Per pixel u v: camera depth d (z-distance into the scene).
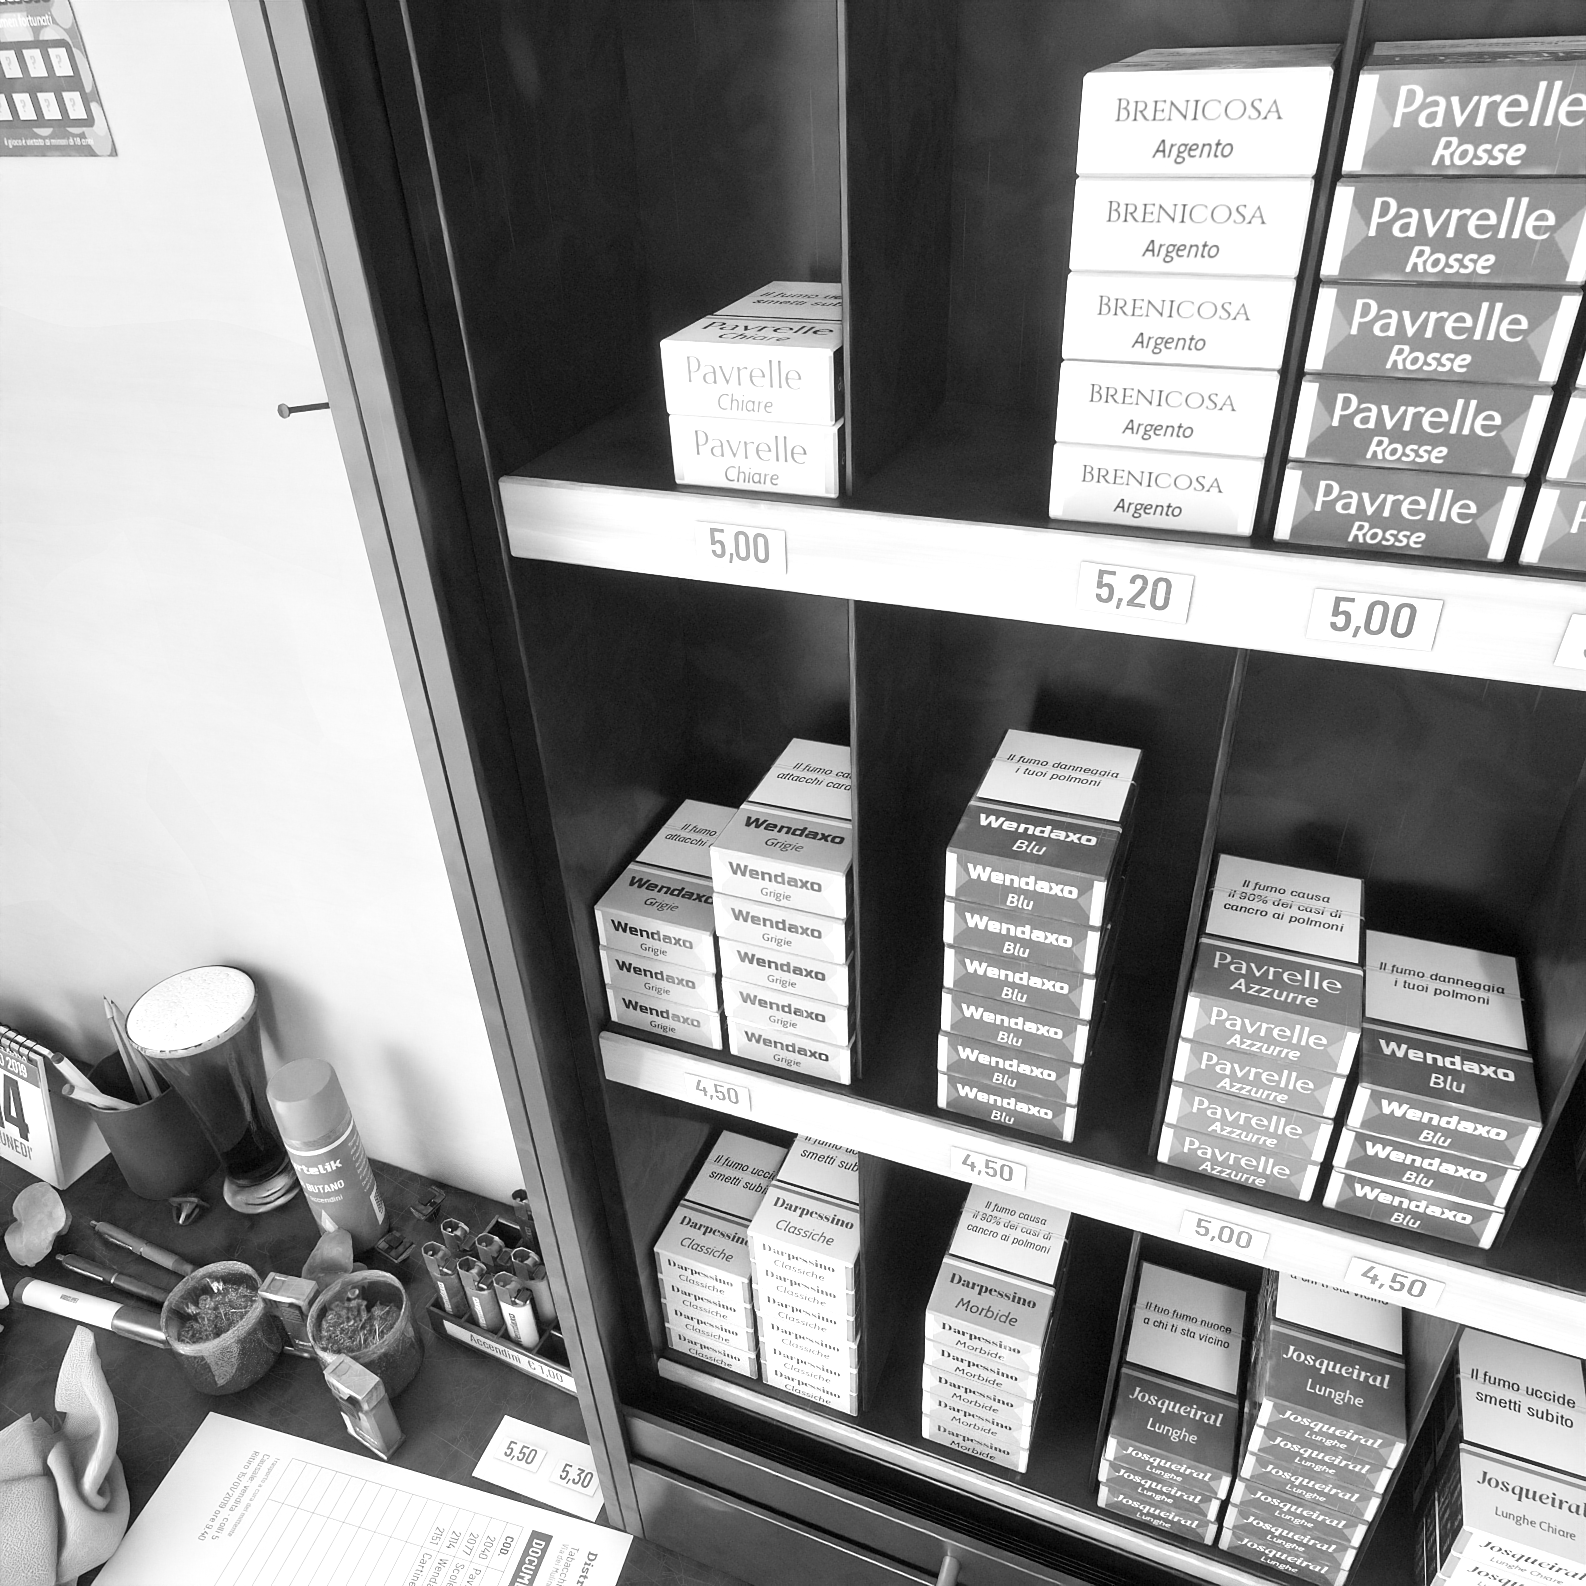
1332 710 0.456
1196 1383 0.590
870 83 0.326
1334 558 0.317
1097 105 0.291
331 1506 0.744
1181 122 0.287
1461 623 0.311
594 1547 0.717
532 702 0.446
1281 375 0.318
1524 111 0.261
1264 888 0.467
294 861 0.795
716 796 0.596
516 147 0.381
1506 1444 0.538
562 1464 0.757
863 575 0.368
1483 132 0.266
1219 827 0.501
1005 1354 0.575
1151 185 0.296
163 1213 0.932
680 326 0.473
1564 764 0.435
